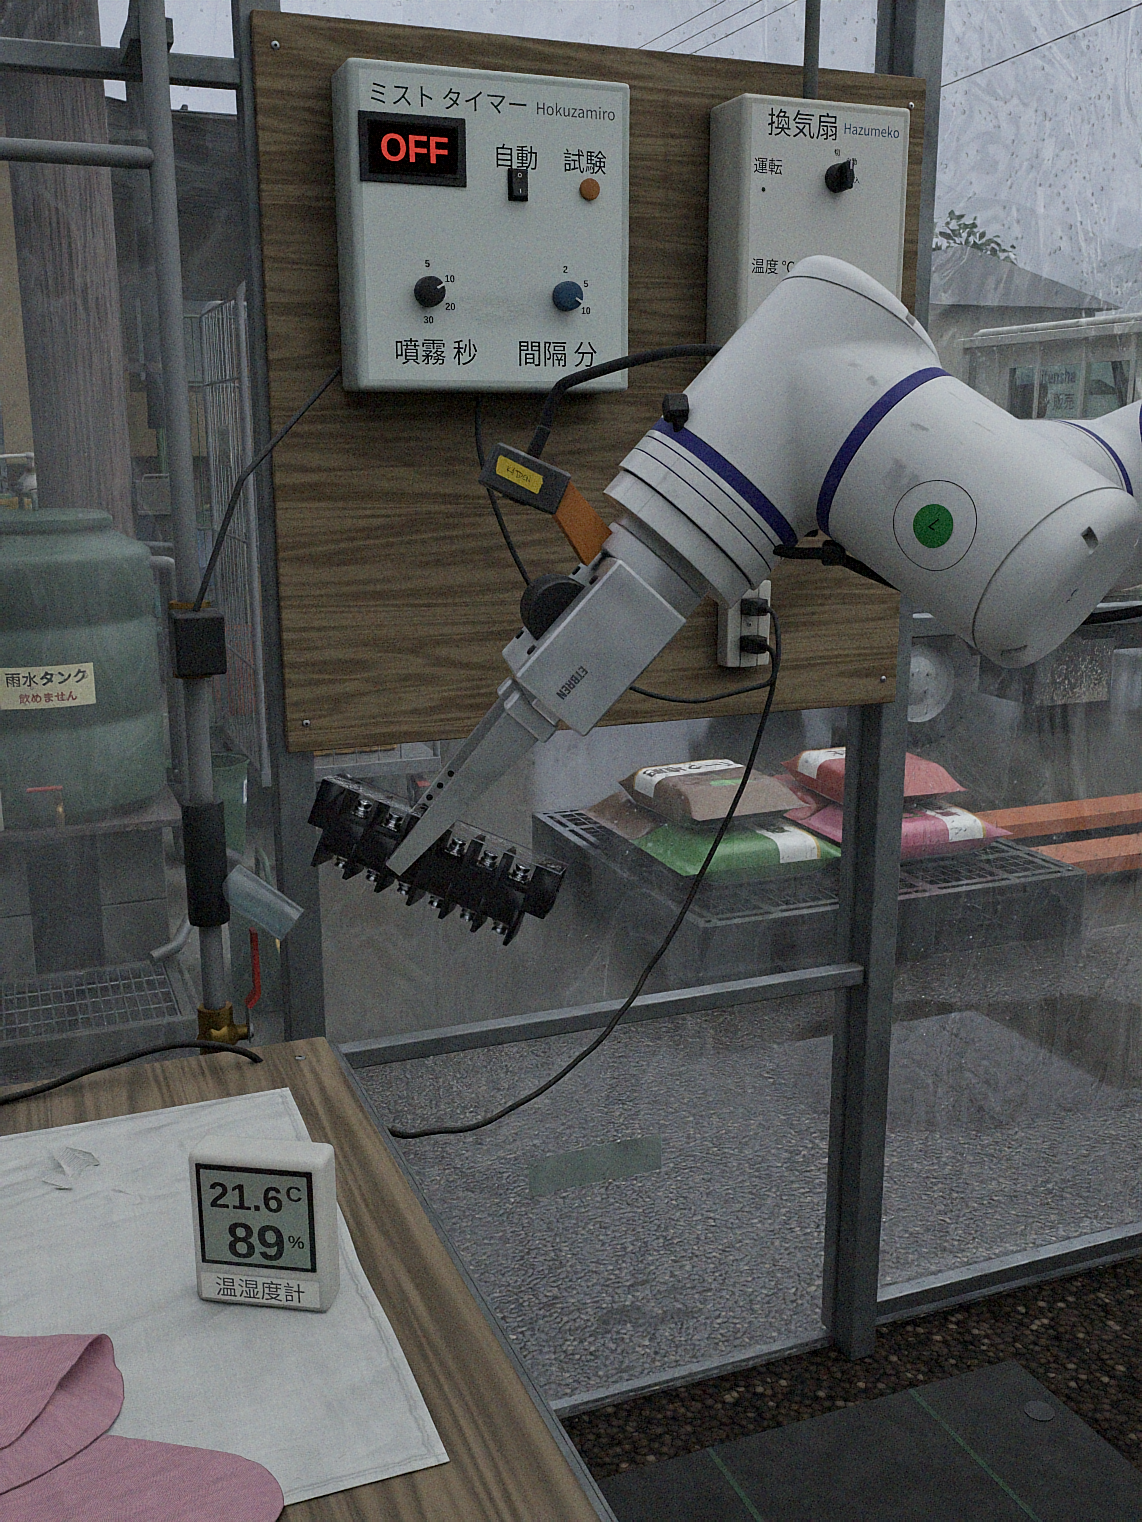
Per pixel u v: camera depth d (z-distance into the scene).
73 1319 0.802
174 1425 0.716
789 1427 1.813
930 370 0.704
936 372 0.704
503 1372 0.758
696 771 3.763
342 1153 0.990
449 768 0.799
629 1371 1.926
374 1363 0.763
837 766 3.831
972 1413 1.838
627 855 3.751
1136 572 0.788
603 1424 1.823
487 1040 1.640
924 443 0.677
